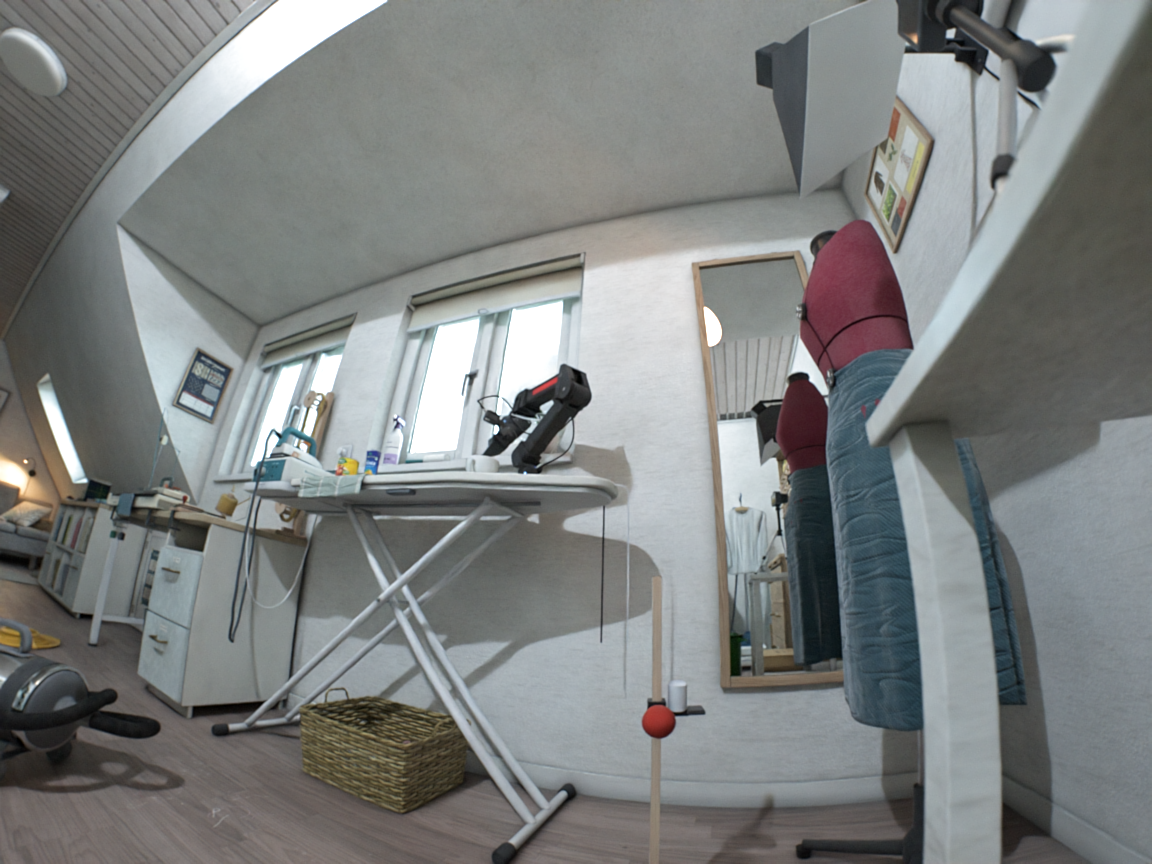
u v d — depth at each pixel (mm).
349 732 867
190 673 993
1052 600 603
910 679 523
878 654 597
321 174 1542
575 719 1104
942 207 897
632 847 720
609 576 1256
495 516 1438
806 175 691
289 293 2266
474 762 1101
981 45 547
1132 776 331
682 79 1254
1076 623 527
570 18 1061
